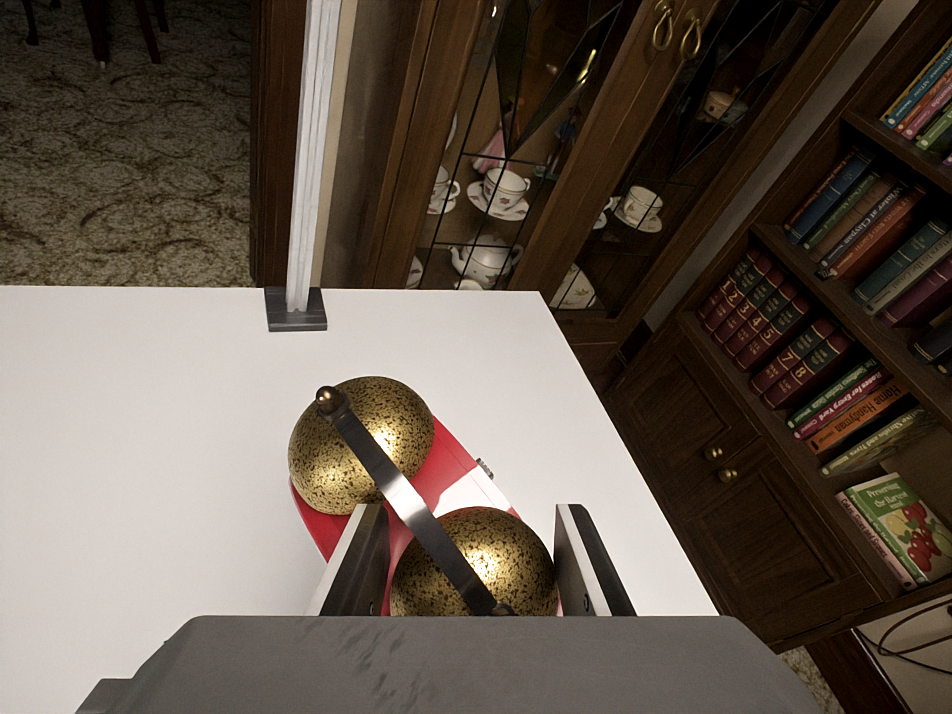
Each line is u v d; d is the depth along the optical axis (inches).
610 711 2.74
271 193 46.36
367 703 2.78
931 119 36.16
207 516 15.86
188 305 20.89
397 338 23.23
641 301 51.84
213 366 19.39
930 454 42.28
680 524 53.07
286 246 50.87
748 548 46.31
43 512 14.57
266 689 2.86
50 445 15.80
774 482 43.61
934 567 36.68
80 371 17.65
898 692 45.96
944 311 41.05
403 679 2.93
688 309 52.38
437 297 25.92
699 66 33.37
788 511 42.50
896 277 37.72
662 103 34.34
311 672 2.97
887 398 38.72
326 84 15.30
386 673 2.96
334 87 41.55
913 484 43.43
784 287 43.82
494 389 23.00
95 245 58.99
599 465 21.98
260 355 20.37
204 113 83.62
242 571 15.16
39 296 19.06
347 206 42.07
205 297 21.42
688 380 51.61
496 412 22.16
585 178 37.40
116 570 14.21
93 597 13.65
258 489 16.89
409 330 23.79
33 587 13.39
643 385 56.96
